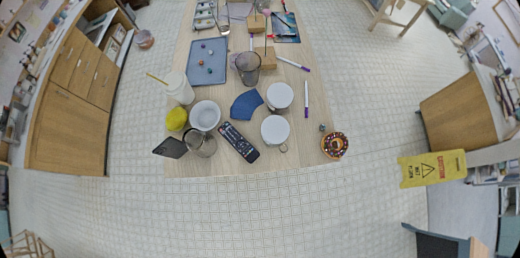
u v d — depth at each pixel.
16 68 0.455
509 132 0.413
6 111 0.307
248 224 1.140
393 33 1.726
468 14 1.361
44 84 0.563
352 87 1.460
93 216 1.099
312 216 1.146
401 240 1.013
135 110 1.430
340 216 1.134
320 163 0.550
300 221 1.138
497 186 0.961
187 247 1.075
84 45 0.930
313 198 1.187
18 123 0.459
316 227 1.118
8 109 0.324
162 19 1.826
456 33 1.848
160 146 0.413
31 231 0.856
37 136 0.523
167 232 1.107
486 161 0.519
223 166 0.553
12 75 0.423
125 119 1.405
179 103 0.625
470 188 1.057
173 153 0.498
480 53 1.391
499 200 0.858
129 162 1.279
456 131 0.856
